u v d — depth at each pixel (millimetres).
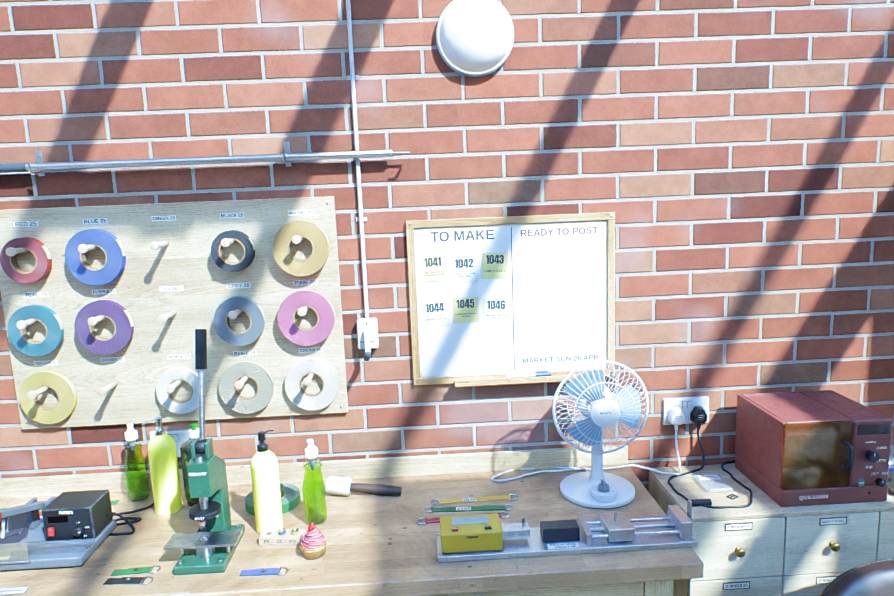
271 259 1872
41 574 1539
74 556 1556
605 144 1874
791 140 1894
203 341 1588
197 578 1496
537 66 1831
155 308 1881
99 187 1836
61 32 1766
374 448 1994
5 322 1870
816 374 2013
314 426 1974
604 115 1861
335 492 1860
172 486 1803
